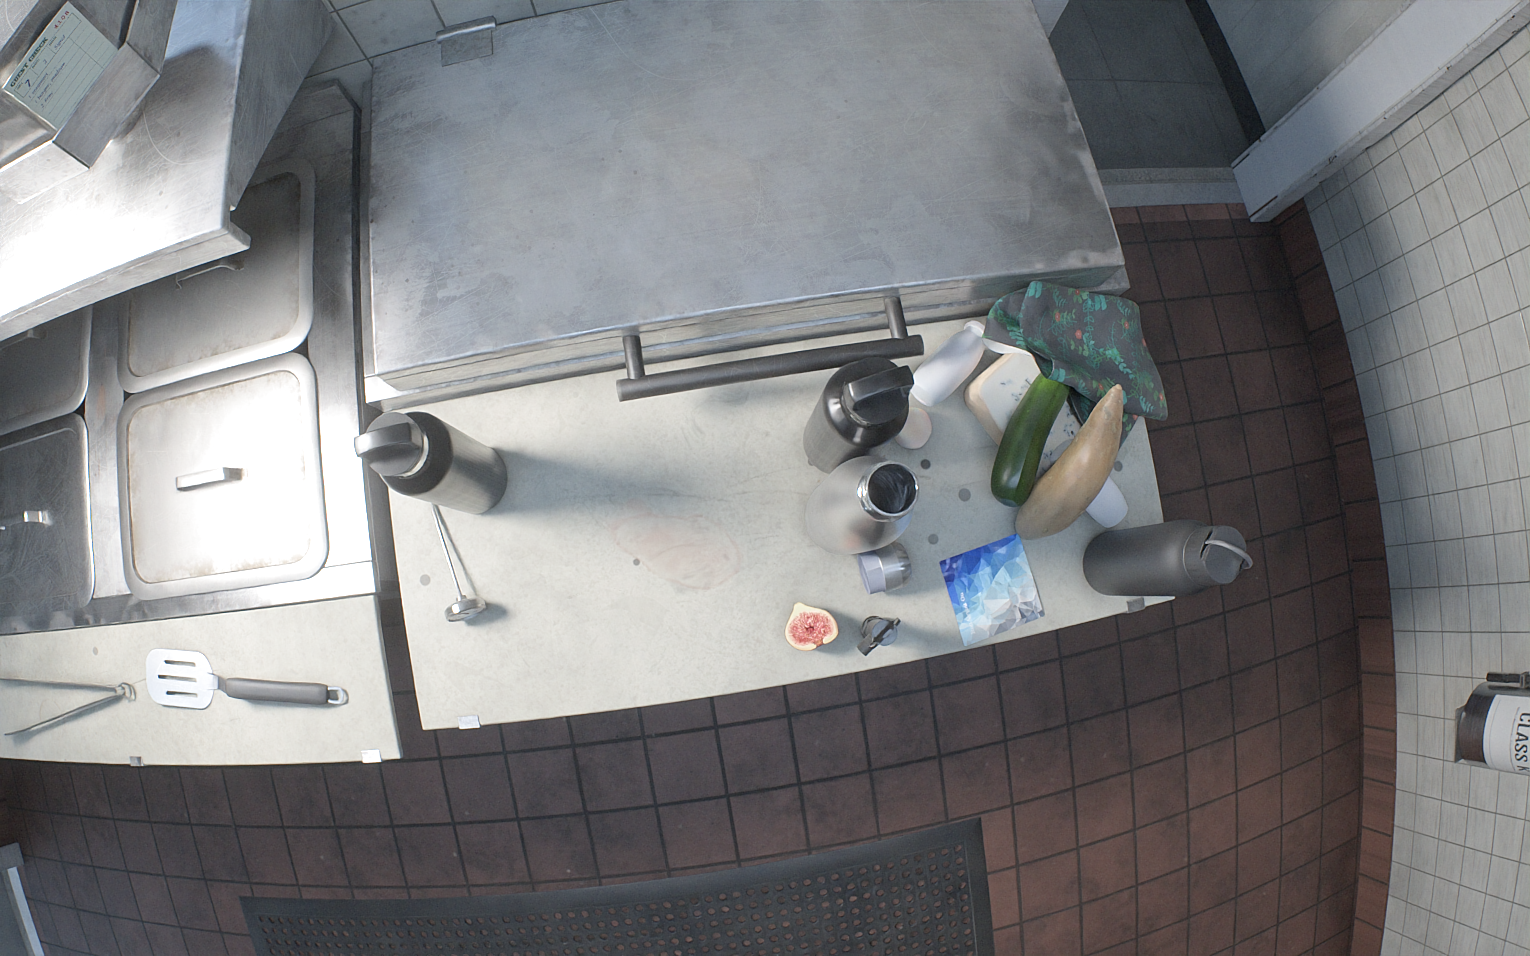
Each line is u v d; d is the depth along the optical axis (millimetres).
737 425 899
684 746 1726
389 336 801
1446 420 1337
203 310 925
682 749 1726
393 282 808
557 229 813
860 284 802
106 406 912
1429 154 1210
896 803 1705
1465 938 1118
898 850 1681
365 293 887
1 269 546
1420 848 1382
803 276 804
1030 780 1706
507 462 897
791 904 1669
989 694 1733
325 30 766
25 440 903
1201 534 640
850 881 1674
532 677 867
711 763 1721
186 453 901
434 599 878
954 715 1728
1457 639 1326
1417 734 1458
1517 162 945
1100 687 1730
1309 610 1741
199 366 911
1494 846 1096
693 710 1736
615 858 1694
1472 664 1266
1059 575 875
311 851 1692
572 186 819
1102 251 807
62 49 383
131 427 907
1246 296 1846
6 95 364
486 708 863
